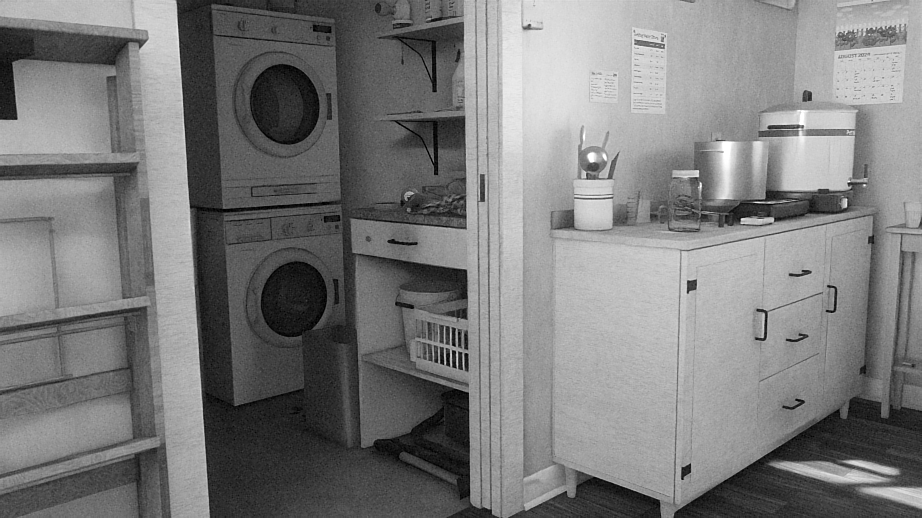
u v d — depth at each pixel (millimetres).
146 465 1490
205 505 1637
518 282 2265
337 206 3619
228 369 3351
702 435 2198
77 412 1453
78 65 1397
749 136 3212
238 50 3202
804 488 2504
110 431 1499
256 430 3097
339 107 3638
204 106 3242
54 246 1398
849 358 2962
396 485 2572
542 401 2422
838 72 3316
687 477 2166
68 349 1431
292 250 3436
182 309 1560
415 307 2777
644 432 2209
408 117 2892
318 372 2989
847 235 2827
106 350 1479
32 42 1205
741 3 3060
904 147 3168
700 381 2160
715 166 2613
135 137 1355
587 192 2290
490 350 2284
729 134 3092
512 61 2159
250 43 3237
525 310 2324
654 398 2172
